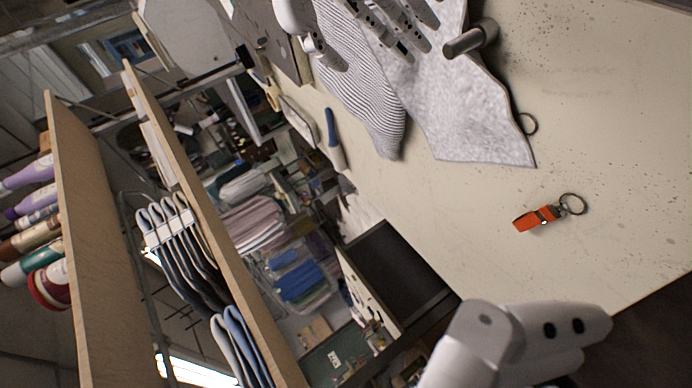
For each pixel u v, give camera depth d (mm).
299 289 5091
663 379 1655
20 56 4588
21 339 1976
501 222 559
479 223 618
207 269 763
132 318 870
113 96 4075
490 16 372
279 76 1231
